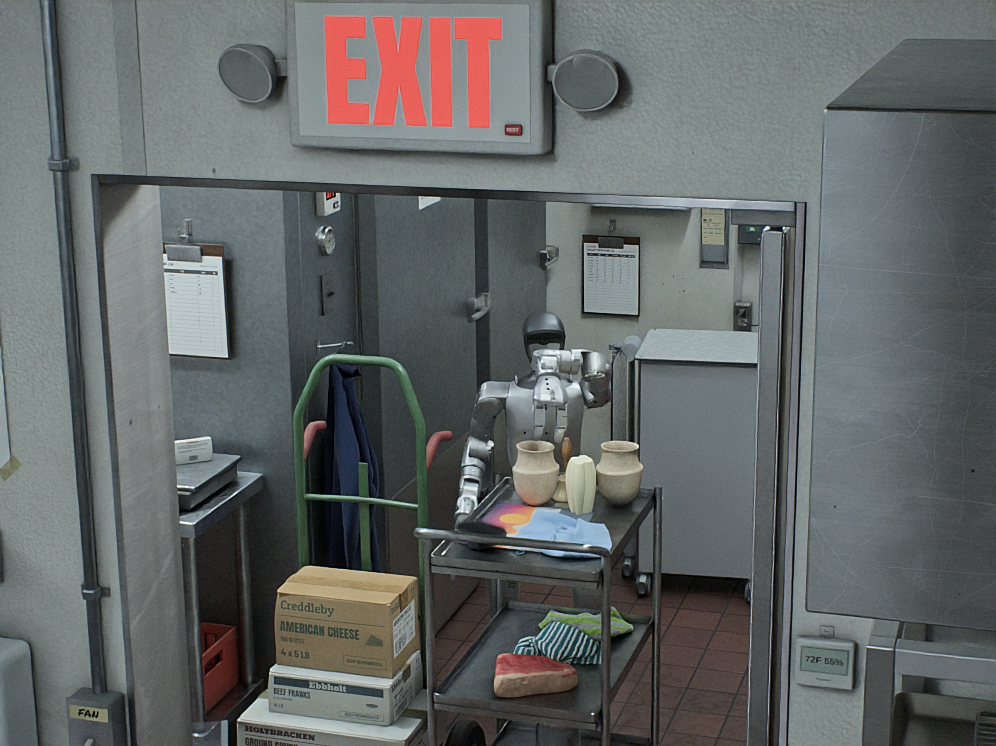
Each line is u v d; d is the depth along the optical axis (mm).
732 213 2112
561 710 4076
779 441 2180
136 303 2410
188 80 2222
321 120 2132
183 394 4883
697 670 5621
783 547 2315
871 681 1587
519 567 4014
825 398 1008
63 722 2534
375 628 4336
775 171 2036
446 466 5858
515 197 2132
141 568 2475
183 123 2239
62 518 2445
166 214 4757
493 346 6276
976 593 1011
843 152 970
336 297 5041
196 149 2243
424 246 5508
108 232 2325
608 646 4025
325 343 4987
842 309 992
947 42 1385
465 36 2053
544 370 4451
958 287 970
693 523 6124
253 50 2119
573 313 7037
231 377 4825
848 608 1036
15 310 2382
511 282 6433
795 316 2069
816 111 2005
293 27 2113
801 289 2059
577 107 2048
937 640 2122
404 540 5512
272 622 4986
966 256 965
